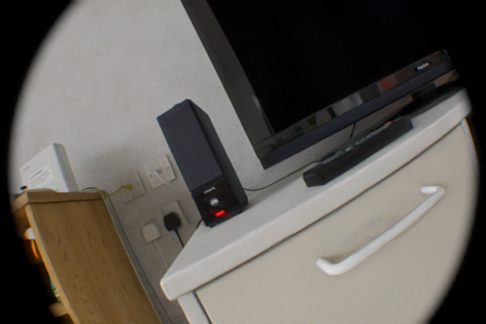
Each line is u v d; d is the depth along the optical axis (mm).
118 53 709
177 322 636
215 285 211
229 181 375
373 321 223
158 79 714
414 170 246
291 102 482
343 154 258
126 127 689
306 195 245
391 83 459
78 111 677
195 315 206
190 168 371
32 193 349
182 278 200
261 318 212
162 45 727
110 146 678
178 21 742
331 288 222
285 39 484
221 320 208
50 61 681
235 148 717
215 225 386
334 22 474
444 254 240
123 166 676
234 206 363
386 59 463
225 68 493
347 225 230
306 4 480
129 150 683
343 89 472
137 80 707
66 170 532
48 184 513
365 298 225
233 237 227
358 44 469
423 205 205
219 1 499
